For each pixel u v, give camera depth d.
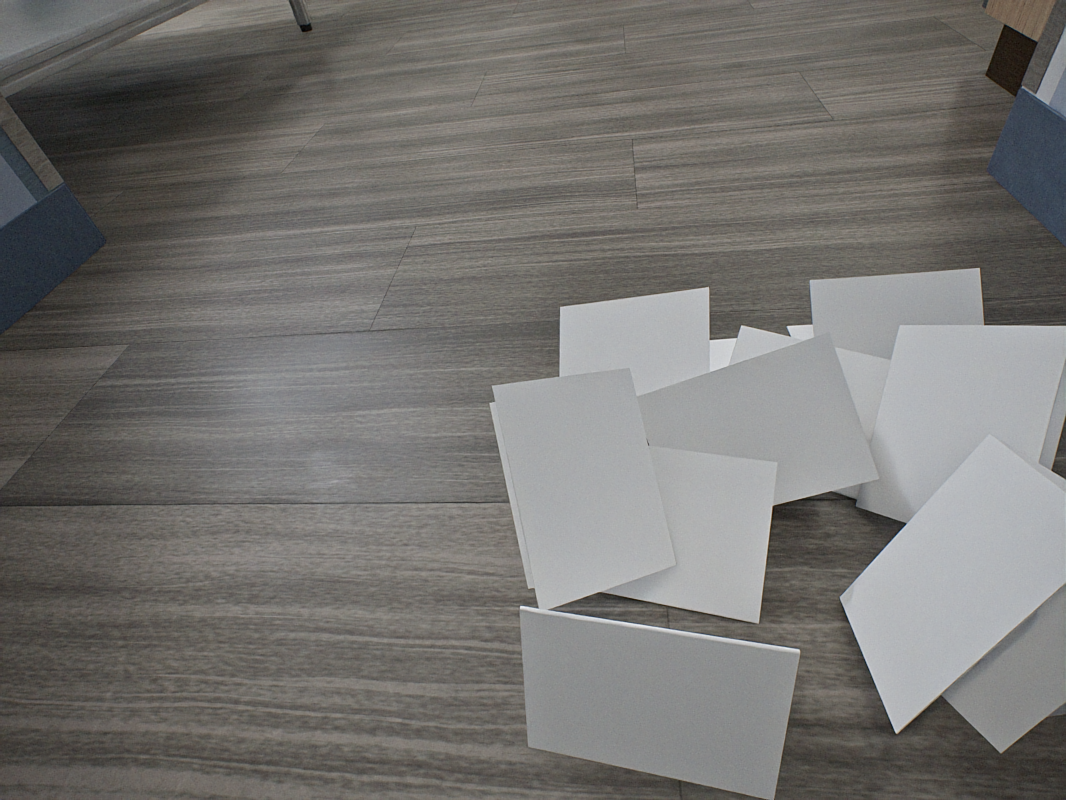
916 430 0.418
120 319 0.790
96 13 1.227
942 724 0.344
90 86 1.785
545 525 0.370
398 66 1.503
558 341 0.638
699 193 0.830
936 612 0.318
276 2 2.443
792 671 0.292
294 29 2.005
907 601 0.342
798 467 0.420
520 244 0.793
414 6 2.020
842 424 0.406
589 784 0.345
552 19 1.644
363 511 0.509
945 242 0.675
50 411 0.666
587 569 0.377
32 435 0.640
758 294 0.651
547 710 0.346
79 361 0.731
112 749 0.395
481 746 0.367
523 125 1.100
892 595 0.356
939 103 0.938
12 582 0.503
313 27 1.988
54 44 1.079
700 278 0.686
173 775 0.378
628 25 1.500
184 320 0.767
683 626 0.404
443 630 0.424
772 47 1.236
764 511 0.397
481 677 0.397
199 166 1.170
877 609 0.362
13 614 0.480
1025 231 0.671
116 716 0.410
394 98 1.318
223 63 1.780
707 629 0.400
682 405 0.434
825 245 0.701
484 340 0.655
